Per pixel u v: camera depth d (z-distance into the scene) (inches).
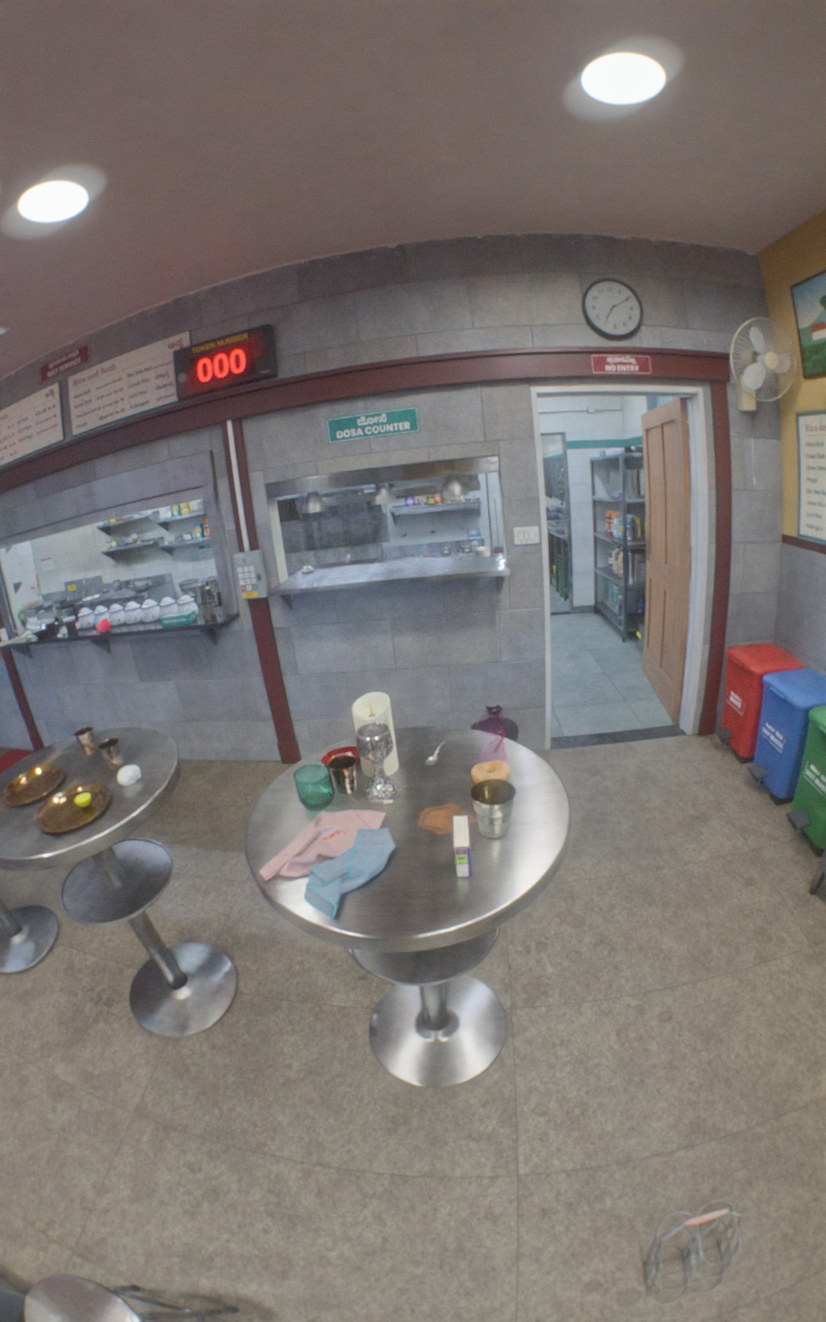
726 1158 24.01
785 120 28.09
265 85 32.09
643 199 61.00
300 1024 51.92
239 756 123.07
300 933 68.25
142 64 22.47
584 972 55.46
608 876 72.33
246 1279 16.62
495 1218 24.87
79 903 44.30
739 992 44.73
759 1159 21.95
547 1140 33.25
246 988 57.57
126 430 97.16
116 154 36.47
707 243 73.54
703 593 98.53
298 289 86.98
